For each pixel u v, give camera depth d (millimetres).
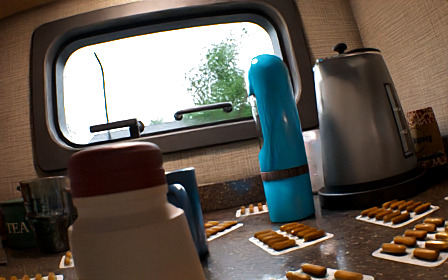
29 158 586
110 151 96
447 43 441
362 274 179
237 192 620
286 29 696
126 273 85
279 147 399
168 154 631
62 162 589
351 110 393
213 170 640
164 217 100
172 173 297
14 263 304
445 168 431
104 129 622
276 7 698
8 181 570
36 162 588
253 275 228
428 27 481
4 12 584
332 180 418
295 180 395
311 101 678
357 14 719
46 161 584
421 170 406
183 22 716
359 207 367
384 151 369
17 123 591
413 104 581
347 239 263
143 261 88
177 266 95
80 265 89
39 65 605
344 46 441
